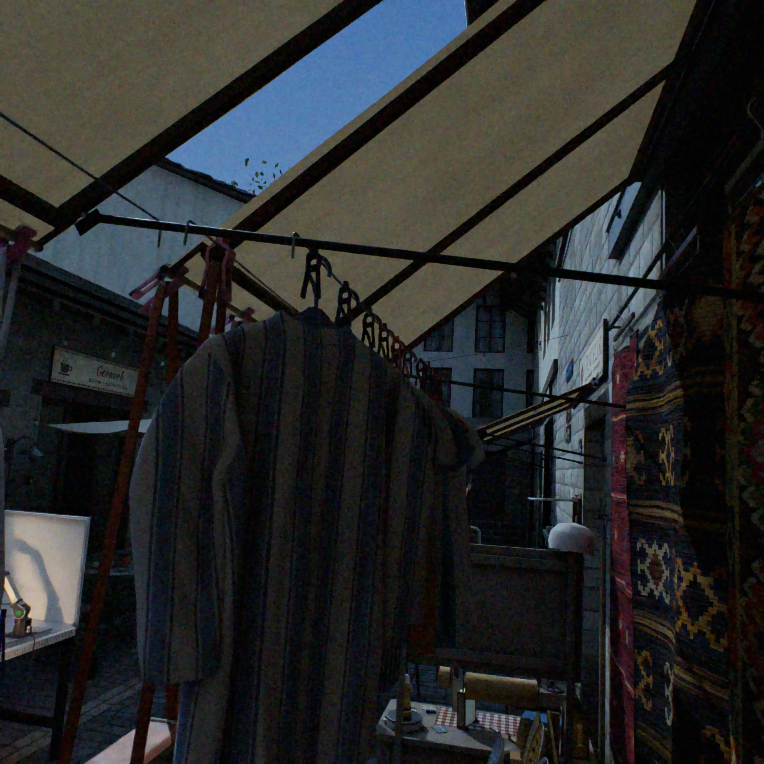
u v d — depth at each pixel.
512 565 2.681
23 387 5.716
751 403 1.080
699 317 1.416
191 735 0.747
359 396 0.919
